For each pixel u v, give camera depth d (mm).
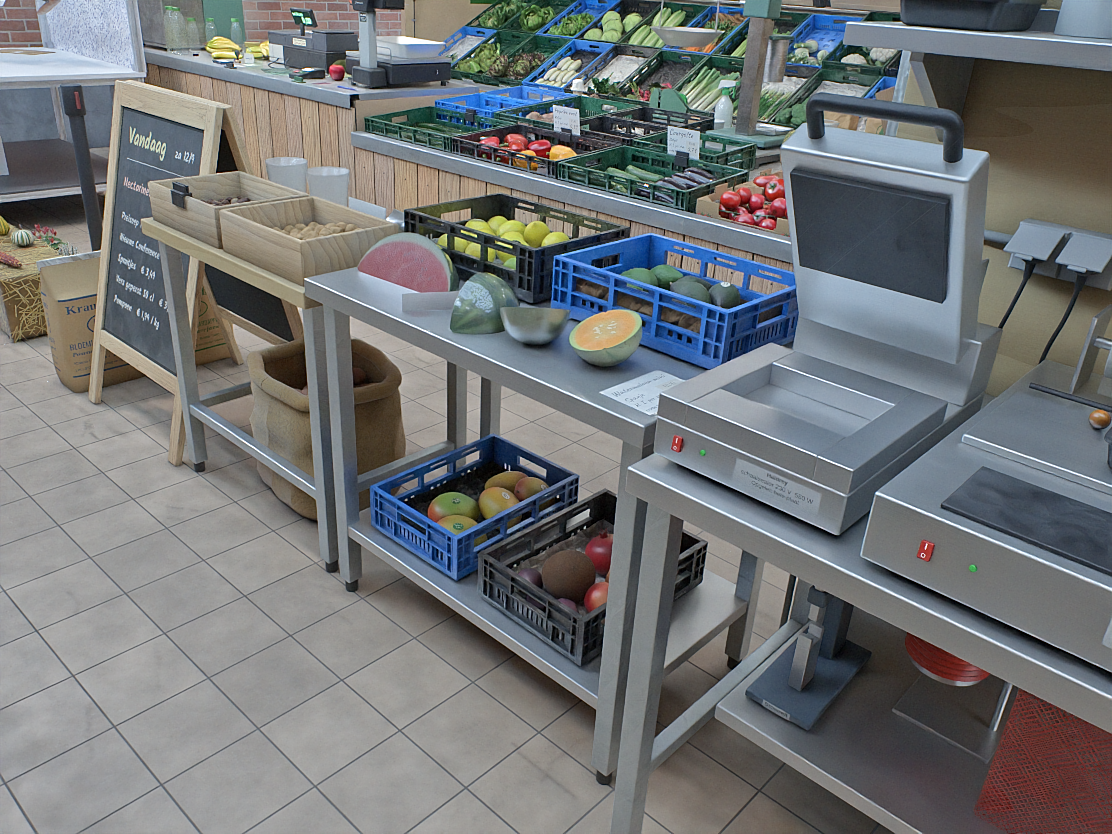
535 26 7003
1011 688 1463
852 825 1686
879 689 1586
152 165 2704
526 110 4278
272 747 1778
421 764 1760
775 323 1624
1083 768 1327
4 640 2009
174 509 2514
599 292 1685
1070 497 1018
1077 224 1363
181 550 2344
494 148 3641
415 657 2031
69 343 3044
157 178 2689
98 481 2623
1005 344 1485
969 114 1421
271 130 4649
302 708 1875
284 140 4589
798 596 1836
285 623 2110
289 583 2245
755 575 1922
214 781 1698
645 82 6153
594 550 1953
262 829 1611
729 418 1146
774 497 1126
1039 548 920
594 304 1691
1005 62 1366
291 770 1731
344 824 1629
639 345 1639
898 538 1002
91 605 2131
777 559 1101
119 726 1805
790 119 5214
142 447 2815
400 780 1723
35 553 2299
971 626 960
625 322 1530
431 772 1744
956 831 1326
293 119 4477
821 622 1745
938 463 1075
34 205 5312
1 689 1877
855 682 1599
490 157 3748
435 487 2222
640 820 1538
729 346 1529
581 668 1738
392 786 1710
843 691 1577
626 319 1537
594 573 1858
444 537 1940
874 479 1107
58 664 1951
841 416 1249
